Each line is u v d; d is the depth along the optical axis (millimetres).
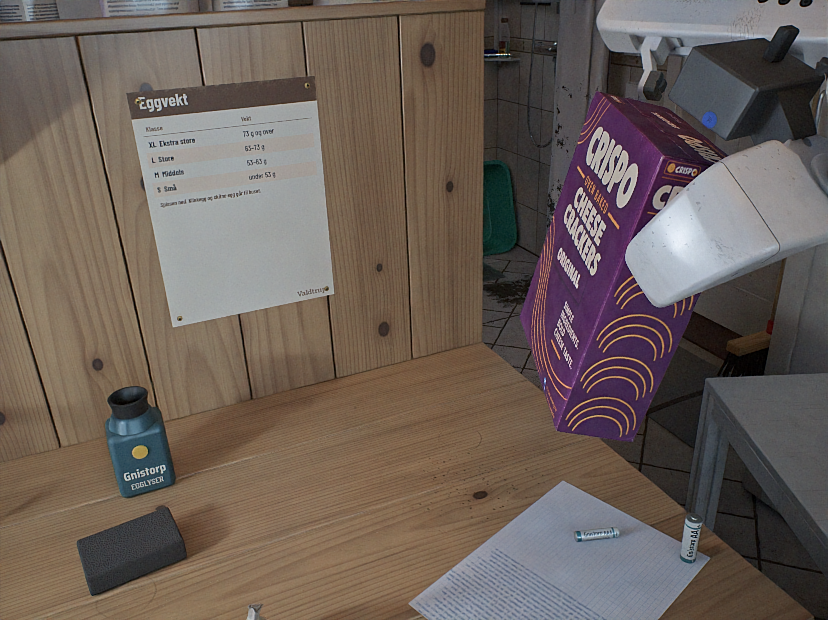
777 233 321
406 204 954
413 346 1044
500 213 3925
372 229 946
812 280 1695
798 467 975
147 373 891
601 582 656
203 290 880
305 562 693
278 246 899
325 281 944
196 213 841
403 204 951
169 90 780
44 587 676
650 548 692
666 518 731
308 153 870
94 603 657
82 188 781
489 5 3620
